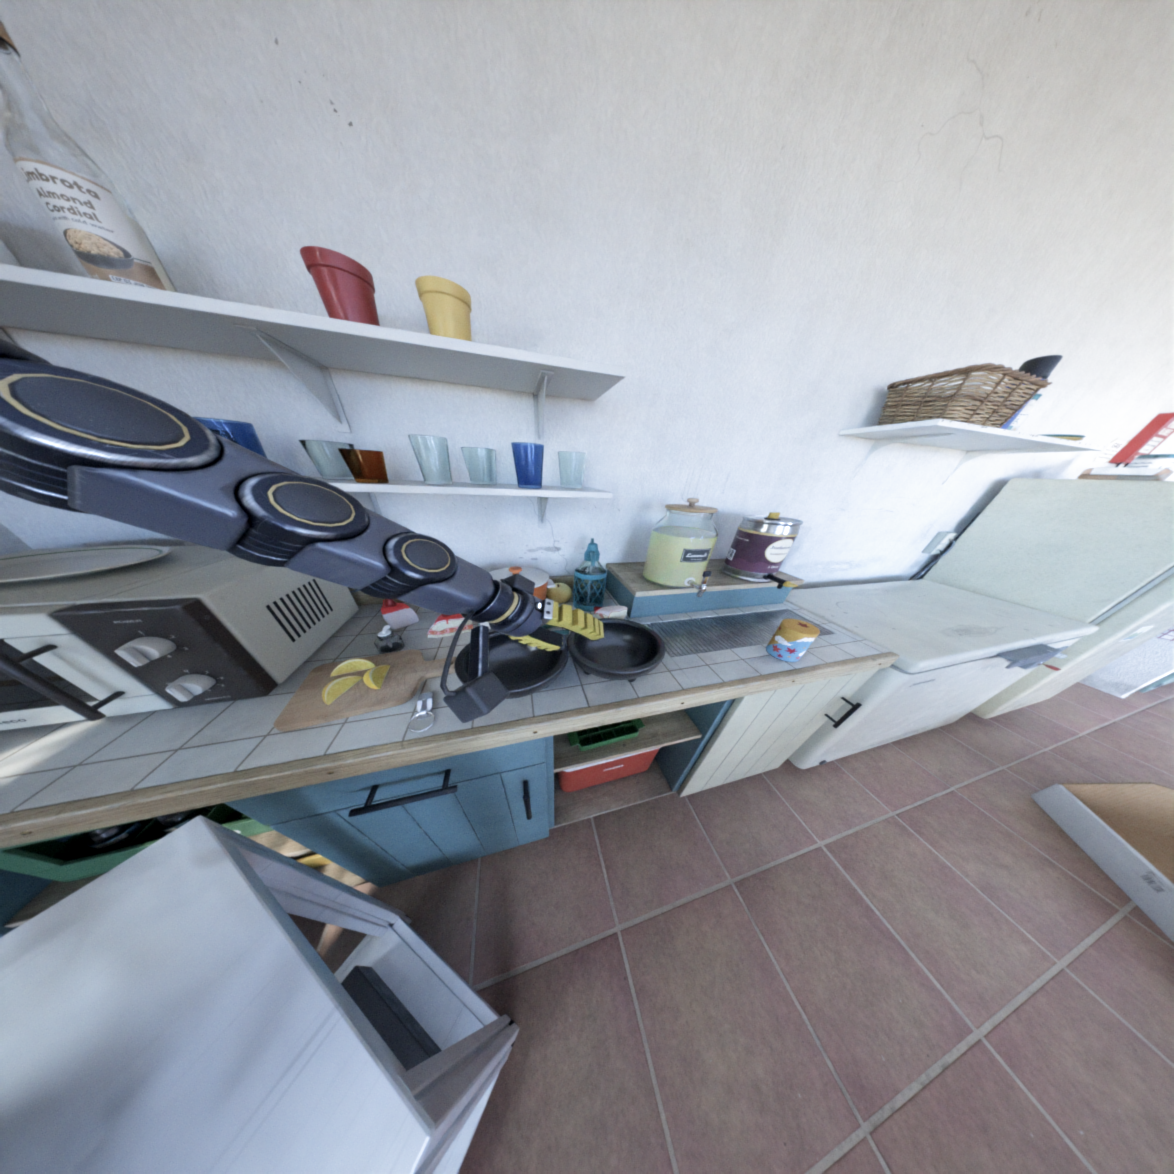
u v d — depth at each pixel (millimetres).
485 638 190
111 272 354
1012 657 828
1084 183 692
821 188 577
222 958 223
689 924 733
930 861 883
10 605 342
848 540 1248
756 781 1091
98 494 97
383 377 571
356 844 558
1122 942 741
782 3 444
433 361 479
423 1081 204
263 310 361
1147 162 701
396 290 511
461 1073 253
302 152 413
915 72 520
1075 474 1408
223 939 232
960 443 959
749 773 1029
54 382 85
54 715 401
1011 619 1027
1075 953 720
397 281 505
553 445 723
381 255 484
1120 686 1663
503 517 797
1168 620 1090
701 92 473
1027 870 874
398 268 497
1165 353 1091
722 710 688
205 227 428
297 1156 161
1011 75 554
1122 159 684
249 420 557
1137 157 690
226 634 418
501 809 642
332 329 385
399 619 708
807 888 810
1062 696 1648
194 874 266
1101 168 683
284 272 469
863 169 577
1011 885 839
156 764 376
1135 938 749
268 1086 178
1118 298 900
